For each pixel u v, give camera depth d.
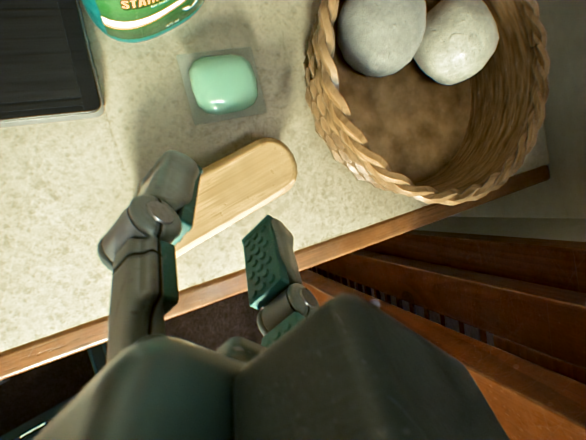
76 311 0.233
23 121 0.210
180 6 0.219
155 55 0.243
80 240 0.232
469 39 0.261
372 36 0.243
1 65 0.202
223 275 0.266
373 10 0.237
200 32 0.253
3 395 0.962
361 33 0.245
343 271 0.651
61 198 0.227
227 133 0.262
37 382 0.989
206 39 0.254
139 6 0.195
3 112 0.204
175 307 0.255
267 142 0.233
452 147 0.330
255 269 0.118
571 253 0.301
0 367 0.220
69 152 0.228
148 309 0.065
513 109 0.301
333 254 0.297
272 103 0.273
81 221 0.232
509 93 0.305
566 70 0.345
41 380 0.992
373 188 0.308
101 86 0.232
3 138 0.215
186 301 0.257
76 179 0.230
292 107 0.279
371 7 0.237
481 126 0.323
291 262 0.116
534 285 0.321
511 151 0.286
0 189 0.216
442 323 0.423
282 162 0.237
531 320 0.307
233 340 0.059
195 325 1.134
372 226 0.310
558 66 0.351
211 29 0.255
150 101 0.243
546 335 0.296
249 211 0.232
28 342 0.224
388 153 0.306
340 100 0.218
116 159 0.237
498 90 0.313
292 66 0.278
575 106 0.347
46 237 0.225
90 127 0.231
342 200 0.298
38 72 0.209
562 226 0.364
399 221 0.319
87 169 0.232
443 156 0.327
